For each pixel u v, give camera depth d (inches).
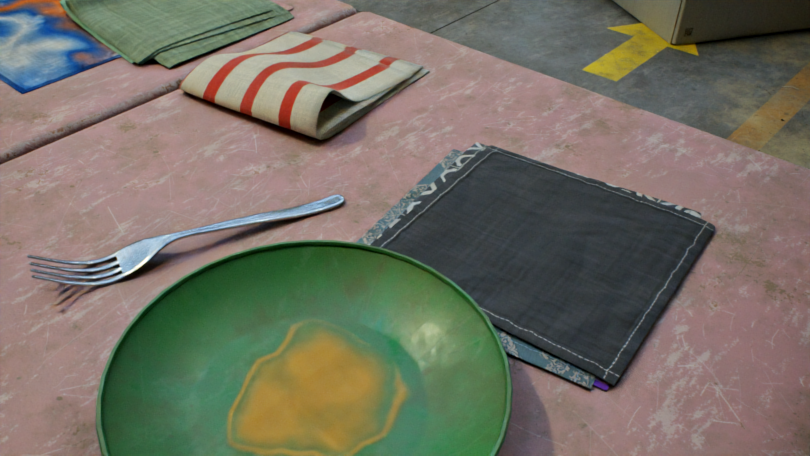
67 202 20.00
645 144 21.72
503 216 18.86
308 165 21.18
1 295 17.17
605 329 15.74
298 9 30.15
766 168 20.64
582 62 88.57
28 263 18.05
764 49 90.40
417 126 22.76
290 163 21.28
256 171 20.99
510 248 17.87
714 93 82.04
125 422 13.37
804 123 76.71
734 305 16.47
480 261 17.52
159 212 19.57
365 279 16.43
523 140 22.02
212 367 15.19
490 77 25.20
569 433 13.92
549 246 17.91
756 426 13.96
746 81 84.08
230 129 22.83
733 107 79.55
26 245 18.59
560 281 16.93
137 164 21.39
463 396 14.00
